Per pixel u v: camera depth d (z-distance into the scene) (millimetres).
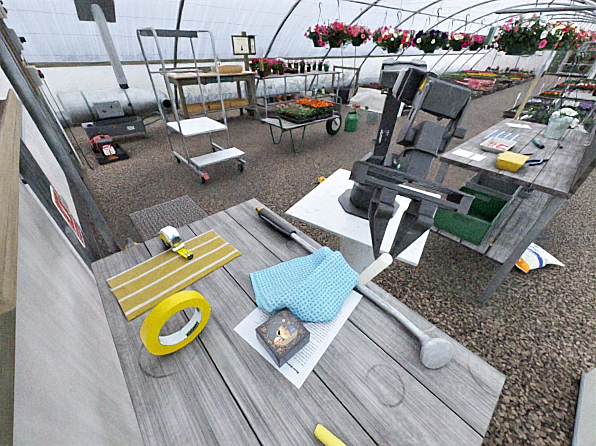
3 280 145
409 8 6071
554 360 1285
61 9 2972
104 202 2421
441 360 431
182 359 442
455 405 394
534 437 1030
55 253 624
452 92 282
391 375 427
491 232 1637
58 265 599
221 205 2421
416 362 446
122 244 1936
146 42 3899
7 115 370
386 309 522
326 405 390
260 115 5362
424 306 1534
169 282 577
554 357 1297
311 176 2983
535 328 1429
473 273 1765
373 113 4992
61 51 3430
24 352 307
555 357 1297
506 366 1256
